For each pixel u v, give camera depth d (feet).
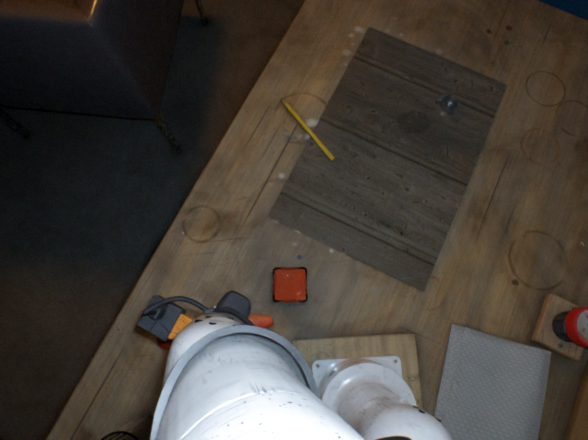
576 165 2.146
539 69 2.296
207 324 0.980
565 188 2.111
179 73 5.488
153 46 3.866
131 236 4.903
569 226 2.058
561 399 1.846
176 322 1.291
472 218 2.064
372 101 2.224
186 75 5.481
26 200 5.008
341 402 1.515
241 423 0.368
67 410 1.814
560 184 2.117
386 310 1.943
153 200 5.023
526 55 2.319
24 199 5.011
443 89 2.248
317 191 2.087
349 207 2.067
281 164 2.130
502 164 2.142
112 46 3.145
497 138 2.181
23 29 2.960
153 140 5.230
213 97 5.398
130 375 1.856
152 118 4.184
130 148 5.199
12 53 3.241
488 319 1.936
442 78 2.266
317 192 2.086
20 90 3.823
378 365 1.596
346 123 2.188
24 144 5.201
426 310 1.944
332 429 0.355
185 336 0.938
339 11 2.382
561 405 1.839
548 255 2.019
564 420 1.823
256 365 0.567
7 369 4.498
